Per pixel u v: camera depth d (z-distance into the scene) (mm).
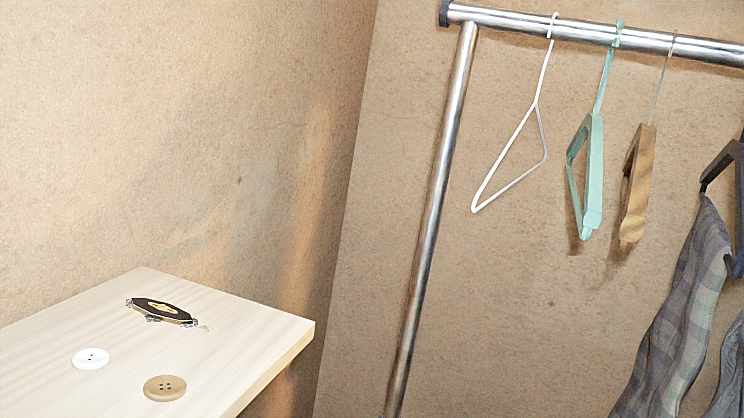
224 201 675
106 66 458
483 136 977
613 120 906
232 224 705
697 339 536
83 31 429
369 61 1016
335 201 1030
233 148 666
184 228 612
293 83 768
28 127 405
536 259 989
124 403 362
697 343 535
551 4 902
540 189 964
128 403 362
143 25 486
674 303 664
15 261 421
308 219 931
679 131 879
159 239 576
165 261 594
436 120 998
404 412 1135
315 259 1005
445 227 1031
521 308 1015
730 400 771
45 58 405
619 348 973
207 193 637
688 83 862
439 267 1050
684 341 559
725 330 913
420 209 1040
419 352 1098
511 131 960
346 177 1055
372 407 1157
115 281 512
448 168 707
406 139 1023
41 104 410
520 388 1045
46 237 443
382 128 1033
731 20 829
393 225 1063
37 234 434
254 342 453
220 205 669
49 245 447
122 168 503
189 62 554
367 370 1143
